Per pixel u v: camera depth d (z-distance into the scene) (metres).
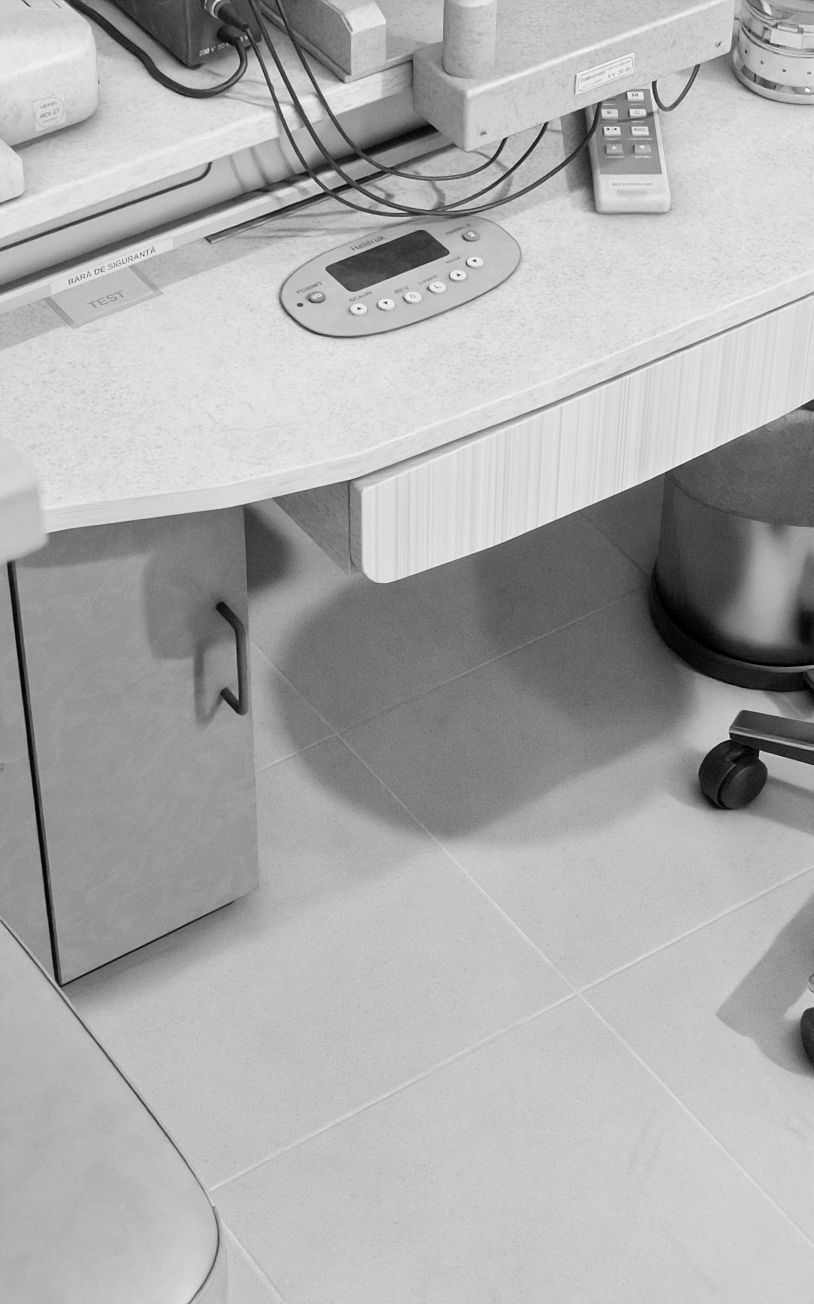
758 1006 2.687
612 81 2.379
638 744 2.927
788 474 2.774
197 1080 2.616
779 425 2.741
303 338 2.346
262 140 2.304
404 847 2.822
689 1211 2.523
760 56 2.585
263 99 2.303
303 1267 2.476
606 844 2.829
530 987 2.699
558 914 2.764
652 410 2.409
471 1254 2.488
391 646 3.023
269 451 2.244
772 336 2.444
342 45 2.306
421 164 2.523
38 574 2.324
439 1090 2.612
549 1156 2.562
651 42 2.379
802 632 2.933
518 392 2.302
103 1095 1.956
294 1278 2.468
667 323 2.367
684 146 2.549
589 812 2.859
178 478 2.220
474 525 2.361
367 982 2.701
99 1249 1.868
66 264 2.321
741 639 2.950
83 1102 1.949
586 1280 2.470
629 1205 2.526
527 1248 2.493
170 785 2.573
